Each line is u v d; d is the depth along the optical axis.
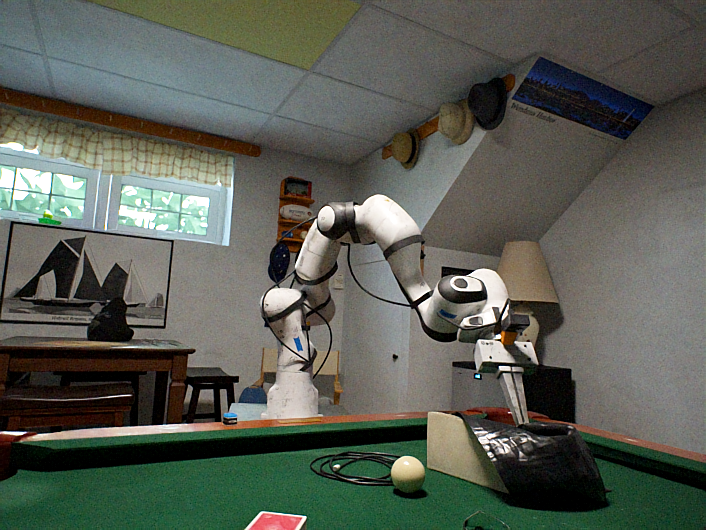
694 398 2.314
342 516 0.663
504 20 1.959
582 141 2.663
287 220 3.422
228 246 3.332
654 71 2.279
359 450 1.013
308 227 3.602
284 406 1.367
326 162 3.752
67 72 2.567
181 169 3.269
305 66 2.388
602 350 2.765
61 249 2.846
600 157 2.799
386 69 2.378
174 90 2.708
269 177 3.517
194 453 0.904
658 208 2.559
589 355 2.836
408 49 2.197
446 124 2.529
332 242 1.349
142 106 2.943
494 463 0.750
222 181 3.393
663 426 2.428
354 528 0.626
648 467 0.944
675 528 0.679
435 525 0.648
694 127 2.437
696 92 2.445
